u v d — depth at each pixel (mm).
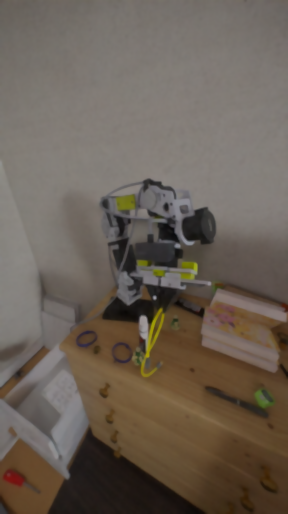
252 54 403
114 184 688
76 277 1053
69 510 655
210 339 498
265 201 510
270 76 406
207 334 486
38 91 656
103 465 760
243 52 407
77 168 727
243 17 386
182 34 436
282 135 438
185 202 338
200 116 489
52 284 1203
